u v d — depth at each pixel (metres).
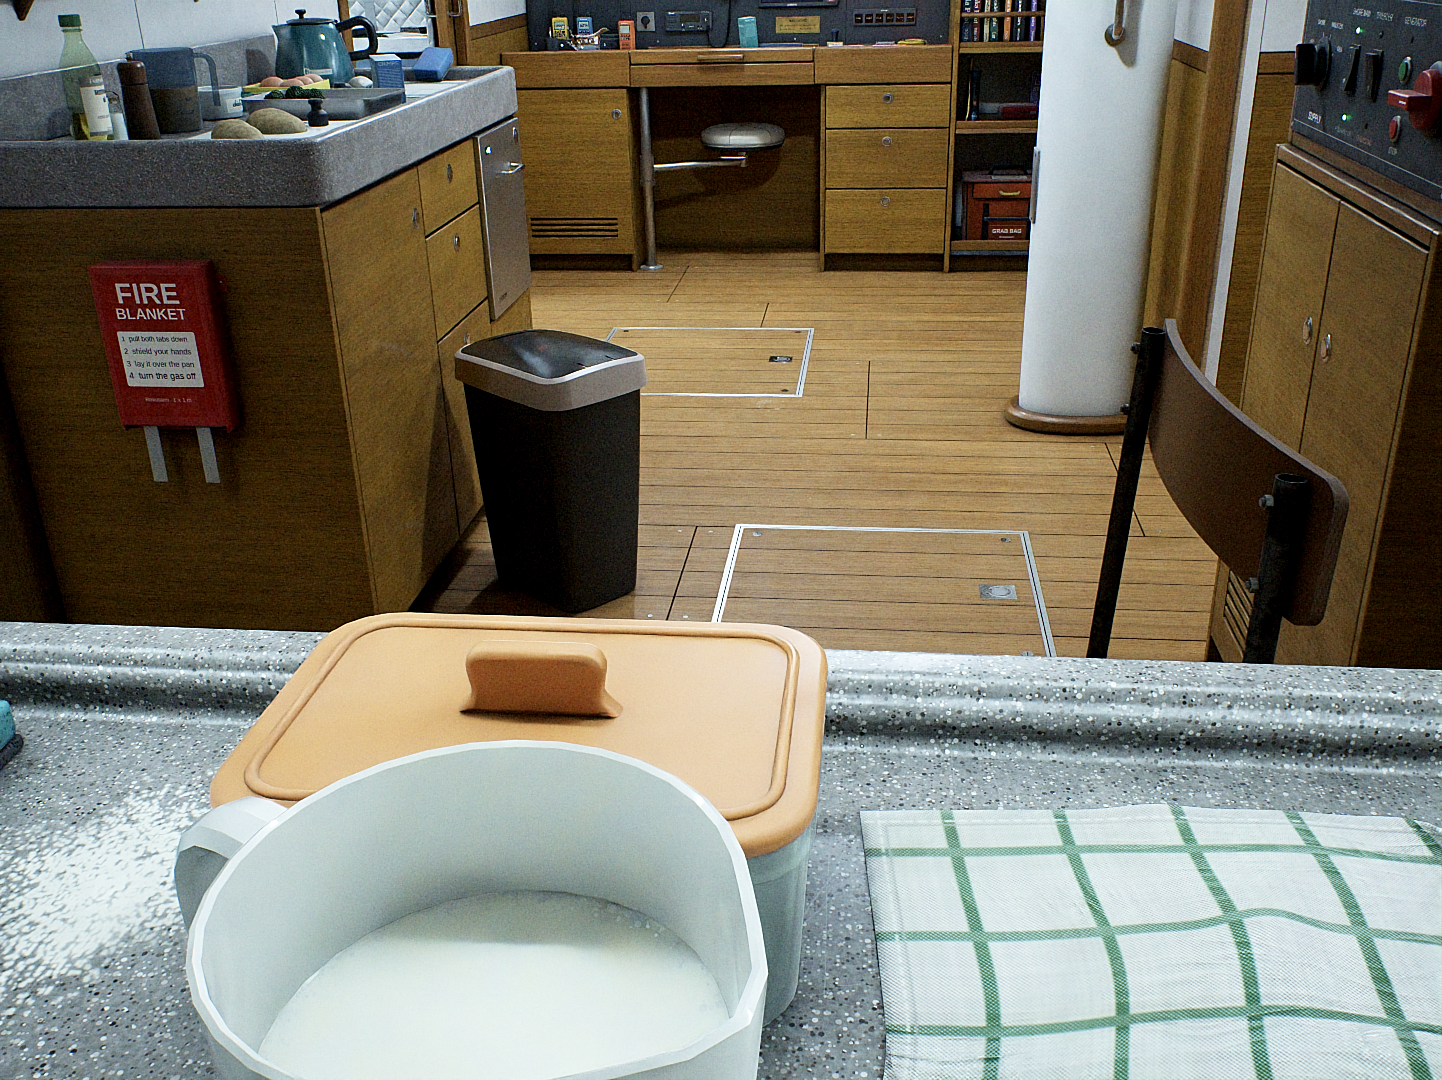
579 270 5.357
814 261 5.400
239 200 2.043
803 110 5.428
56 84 2.307
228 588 2.331
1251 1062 0.375
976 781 0.503
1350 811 0.481
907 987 0.404
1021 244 5.080
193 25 2.790
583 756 0.285
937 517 3.020
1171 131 3.382
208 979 0.232
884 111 4.936
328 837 0.276
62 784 0.516
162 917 0.444
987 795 0.495
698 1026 0.263
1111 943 0.420
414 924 0.293
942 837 0.470
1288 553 0.975
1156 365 1.332
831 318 4.597
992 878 0.450
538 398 2.415
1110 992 0.401
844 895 0.446
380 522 2.334
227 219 2.057
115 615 2.381
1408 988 0.399
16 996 0.412
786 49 4.887
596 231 5.246
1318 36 1.866
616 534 2.622
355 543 2.265
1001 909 0.436
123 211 2.071
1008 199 5.108
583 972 0.278
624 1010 0.268
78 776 0.521
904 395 3.817
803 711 0.406
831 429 3.571
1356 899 0.436
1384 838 0.464
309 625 2.343
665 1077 0.207
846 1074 0.376
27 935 0.437
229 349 2.146
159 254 2.093
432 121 2.508
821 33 5.272
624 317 4.677
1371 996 0.396
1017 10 4.794
